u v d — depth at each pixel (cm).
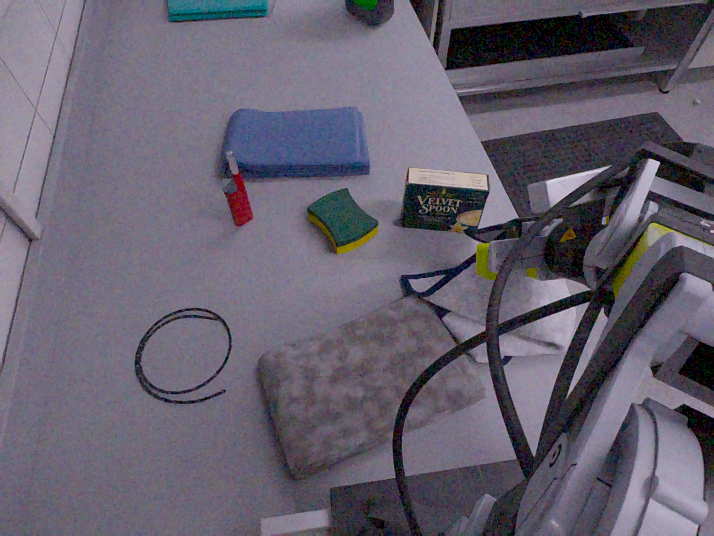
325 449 49.7
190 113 84.3
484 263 43.1
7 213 58.2
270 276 65.2
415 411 52.6
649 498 12.3
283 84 89.0
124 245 68.0
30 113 67.5
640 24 236.6
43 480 50.6
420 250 67.7
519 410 55.0
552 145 210.6
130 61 92.9
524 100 228.9
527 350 58.3
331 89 88.2
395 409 52.7
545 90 233.3
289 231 69.6
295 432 50.4
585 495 13.8
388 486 46.2
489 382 56.9
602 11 182.5
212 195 73.4
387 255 67.2
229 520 48.6
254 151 75.4
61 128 72.9
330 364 55.8
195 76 90.3
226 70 91.4
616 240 28.3
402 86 88.8
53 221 64.2
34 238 60.8
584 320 25.2
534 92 232.4
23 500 48.8
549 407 21.9
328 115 80.8
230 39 97.3
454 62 213.6
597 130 216.3
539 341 59.3
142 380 56.6
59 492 50.0
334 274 65.4
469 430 53.8
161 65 92.2
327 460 49.6
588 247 38.5
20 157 63.1
